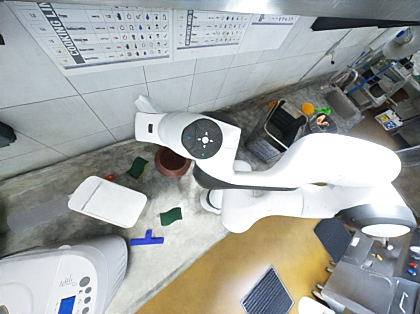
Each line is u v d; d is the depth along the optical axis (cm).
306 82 138.3
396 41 148.6
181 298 127.4
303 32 69.8
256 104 116.8
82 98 41.2
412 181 233.3
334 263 177.0
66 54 30.6
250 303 142.4
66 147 54.2
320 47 94.9
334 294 137.9
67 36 28.4
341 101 172.8
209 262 143.9
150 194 70.6
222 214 44.2
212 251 148.3
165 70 47.5
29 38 26.2
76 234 57.4
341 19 60.6
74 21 27.1
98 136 58.1
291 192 40.1
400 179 243.8
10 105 33.6
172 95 60.0
